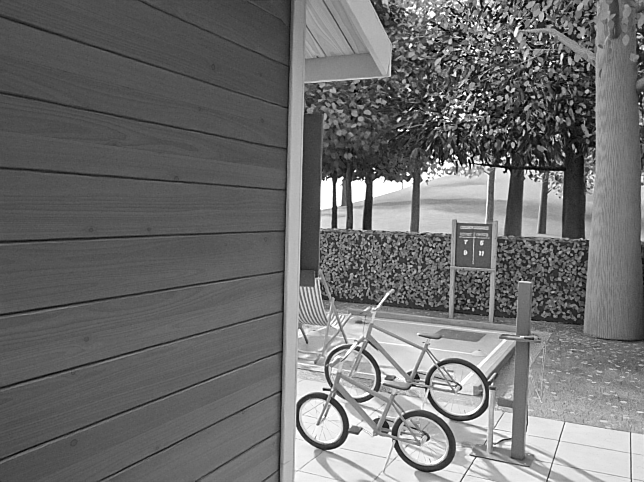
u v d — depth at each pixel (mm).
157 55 1507
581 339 8030
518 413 4007
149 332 1527
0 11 1130
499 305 9558
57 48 1245
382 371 6146
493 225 8503
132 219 1457
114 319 1420
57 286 1273
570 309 9108
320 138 2250
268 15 1951
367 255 10465
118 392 1442
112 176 1400
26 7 1178
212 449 1789
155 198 1524
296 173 2130
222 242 1786
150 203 1509
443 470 3840
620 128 8121
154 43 1495
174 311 1609
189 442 1691
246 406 1942
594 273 8240
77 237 1314
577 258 9012
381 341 7553
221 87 1754
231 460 1885
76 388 1330
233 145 1812
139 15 1446
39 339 1239
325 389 4013
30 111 1196
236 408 1892
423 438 3750
